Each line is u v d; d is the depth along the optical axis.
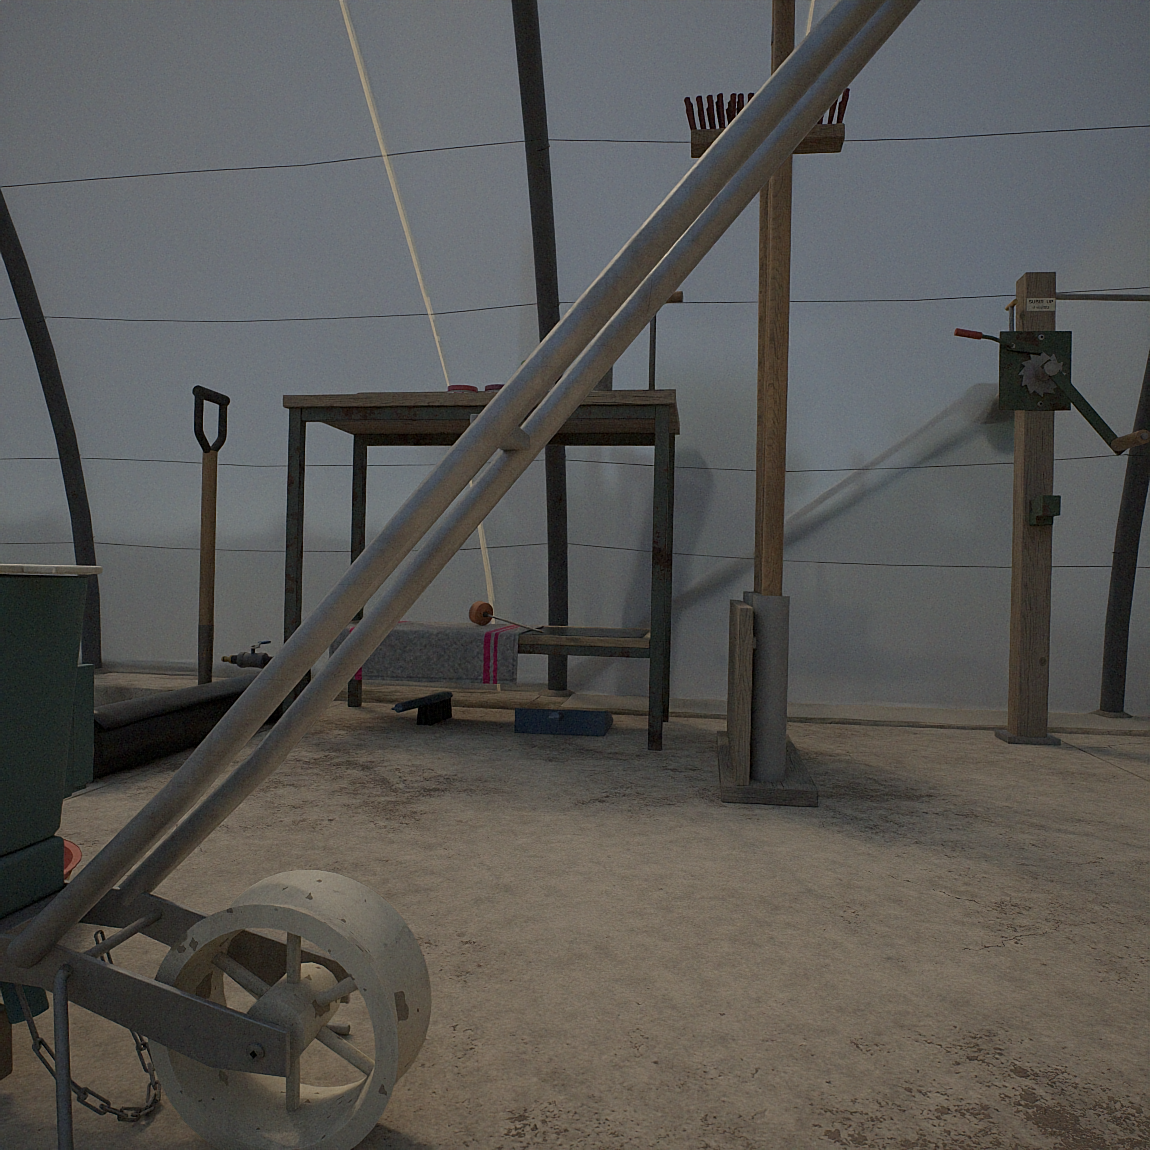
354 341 2.511
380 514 2.691
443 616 2.723
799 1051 0.691
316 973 0.585
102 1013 0.537
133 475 2.790
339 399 1.989
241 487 2.742
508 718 2.267
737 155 0.485
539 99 2.091
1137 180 2.046
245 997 0.757
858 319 2.283
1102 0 1.851
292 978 0.565
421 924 0.929
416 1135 0.576
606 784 1.576
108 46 2.171
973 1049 0.696
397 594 0.598
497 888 1.042
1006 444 2.362
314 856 1.140
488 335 2.452
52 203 2.442
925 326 2.270
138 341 2.615
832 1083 0.646
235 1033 0.523
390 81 2.136
